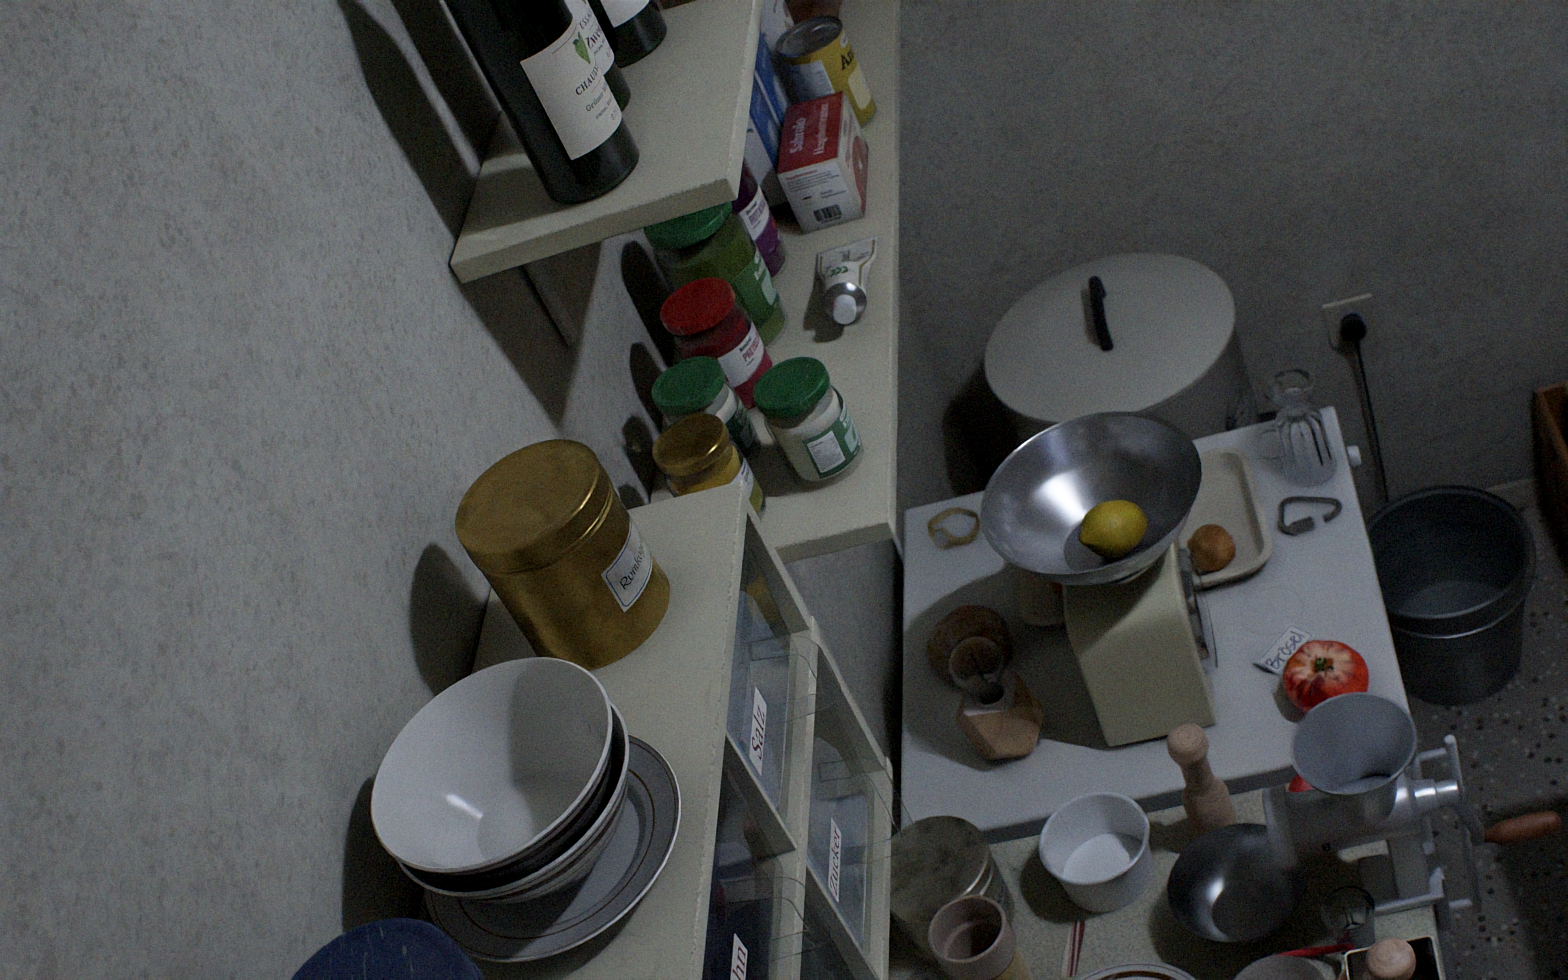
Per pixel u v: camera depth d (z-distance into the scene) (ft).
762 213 5.796
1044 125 8.907
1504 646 9.267
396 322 4.096
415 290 4.223
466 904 3.468
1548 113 8.639
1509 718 9.380
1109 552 6.129
